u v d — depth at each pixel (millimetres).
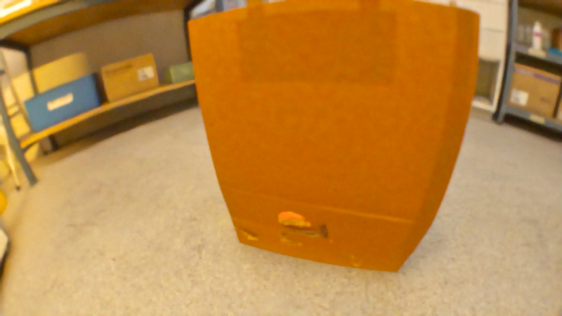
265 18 192
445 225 394
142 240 414
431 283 283
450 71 155
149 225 460
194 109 1443
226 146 291
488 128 867
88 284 279
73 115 856
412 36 156
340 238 311
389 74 180
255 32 203
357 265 340
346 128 220
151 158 798
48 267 280
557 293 138
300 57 202
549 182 410
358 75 192
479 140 749
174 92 1726
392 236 267
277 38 199
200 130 1039
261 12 190
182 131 1053
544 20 584
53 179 669
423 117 184
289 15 184
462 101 161
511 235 309
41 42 767
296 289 320
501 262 264
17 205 465
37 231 373
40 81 861
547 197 359
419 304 255
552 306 126
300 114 231
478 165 581
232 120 267
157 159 786
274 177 287
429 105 177
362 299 288
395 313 253
